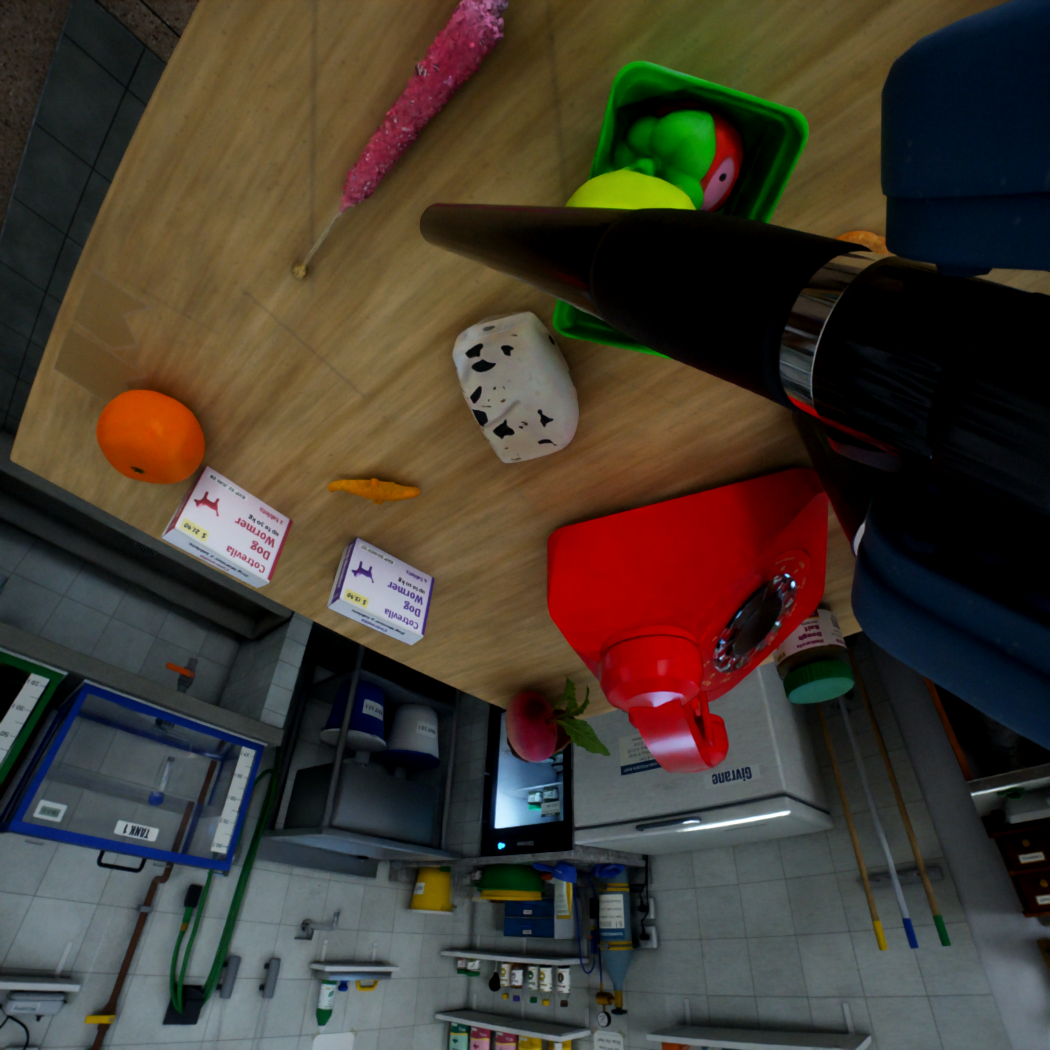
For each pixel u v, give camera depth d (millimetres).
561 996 2081
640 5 173
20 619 1669
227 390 316
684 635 294
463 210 89
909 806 1681
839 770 1911
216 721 1603
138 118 834
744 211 200
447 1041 2163
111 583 1980
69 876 1470
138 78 786
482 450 355
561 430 310
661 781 1753
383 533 424
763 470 363
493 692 666
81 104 809
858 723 1958
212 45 180
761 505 345
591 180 165
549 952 2238
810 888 1743
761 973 1681
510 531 419
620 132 177
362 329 286
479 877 2226
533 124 207
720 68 187
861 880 1641
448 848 2270
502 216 74
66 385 309
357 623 539
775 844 1913
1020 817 1303
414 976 2209
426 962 2289
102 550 1796
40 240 995
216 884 1799
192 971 1602
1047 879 1205
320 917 2034
